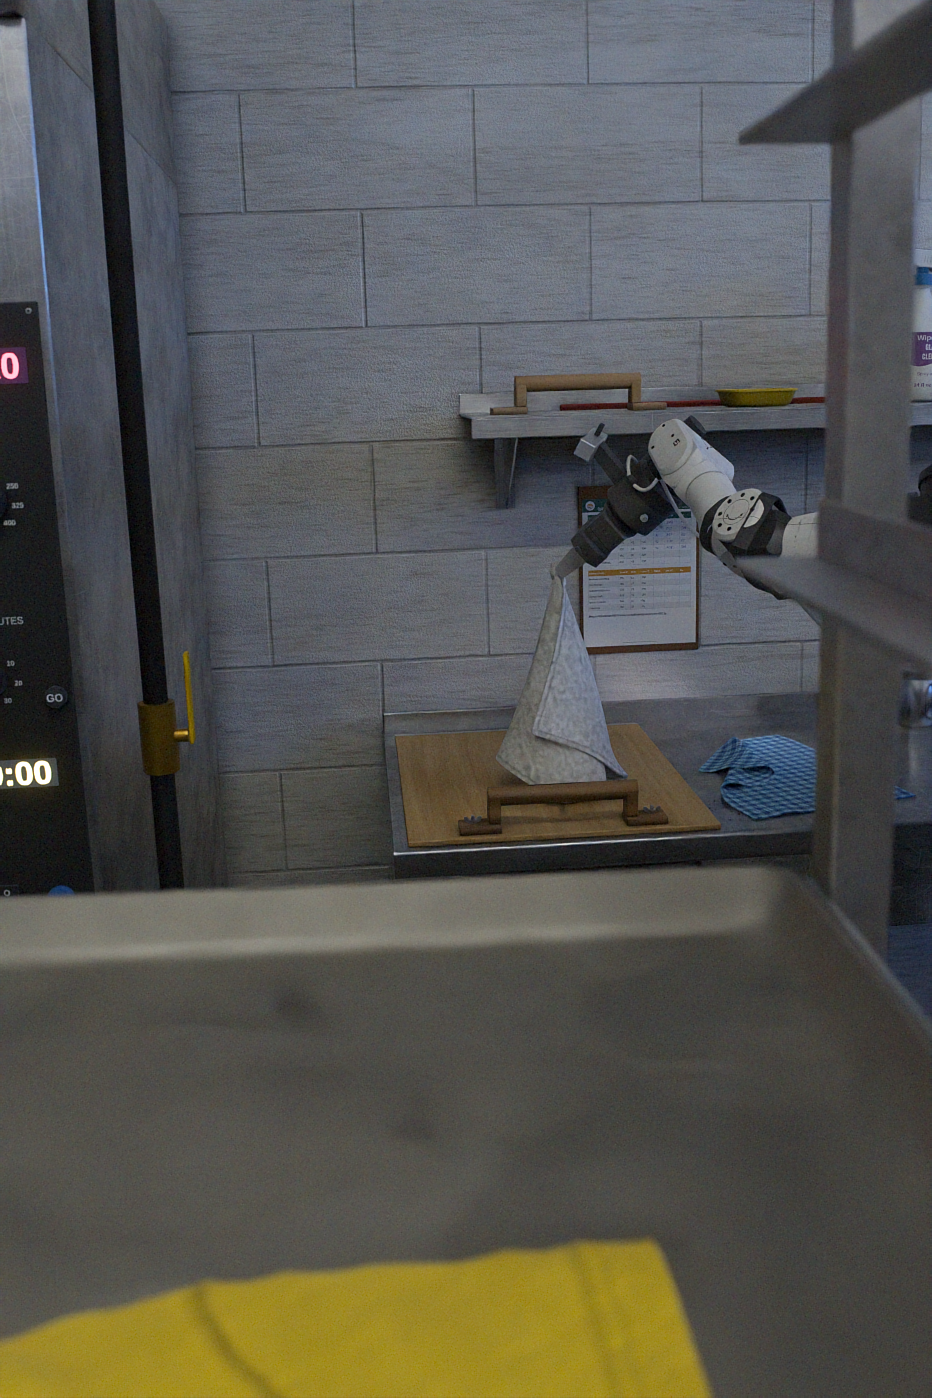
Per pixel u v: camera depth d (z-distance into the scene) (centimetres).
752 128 45.8
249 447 241.9
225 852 258.1
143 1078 44.3
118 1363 30.5
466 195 234.9
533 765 202.8
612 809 199.7
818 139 46.9
